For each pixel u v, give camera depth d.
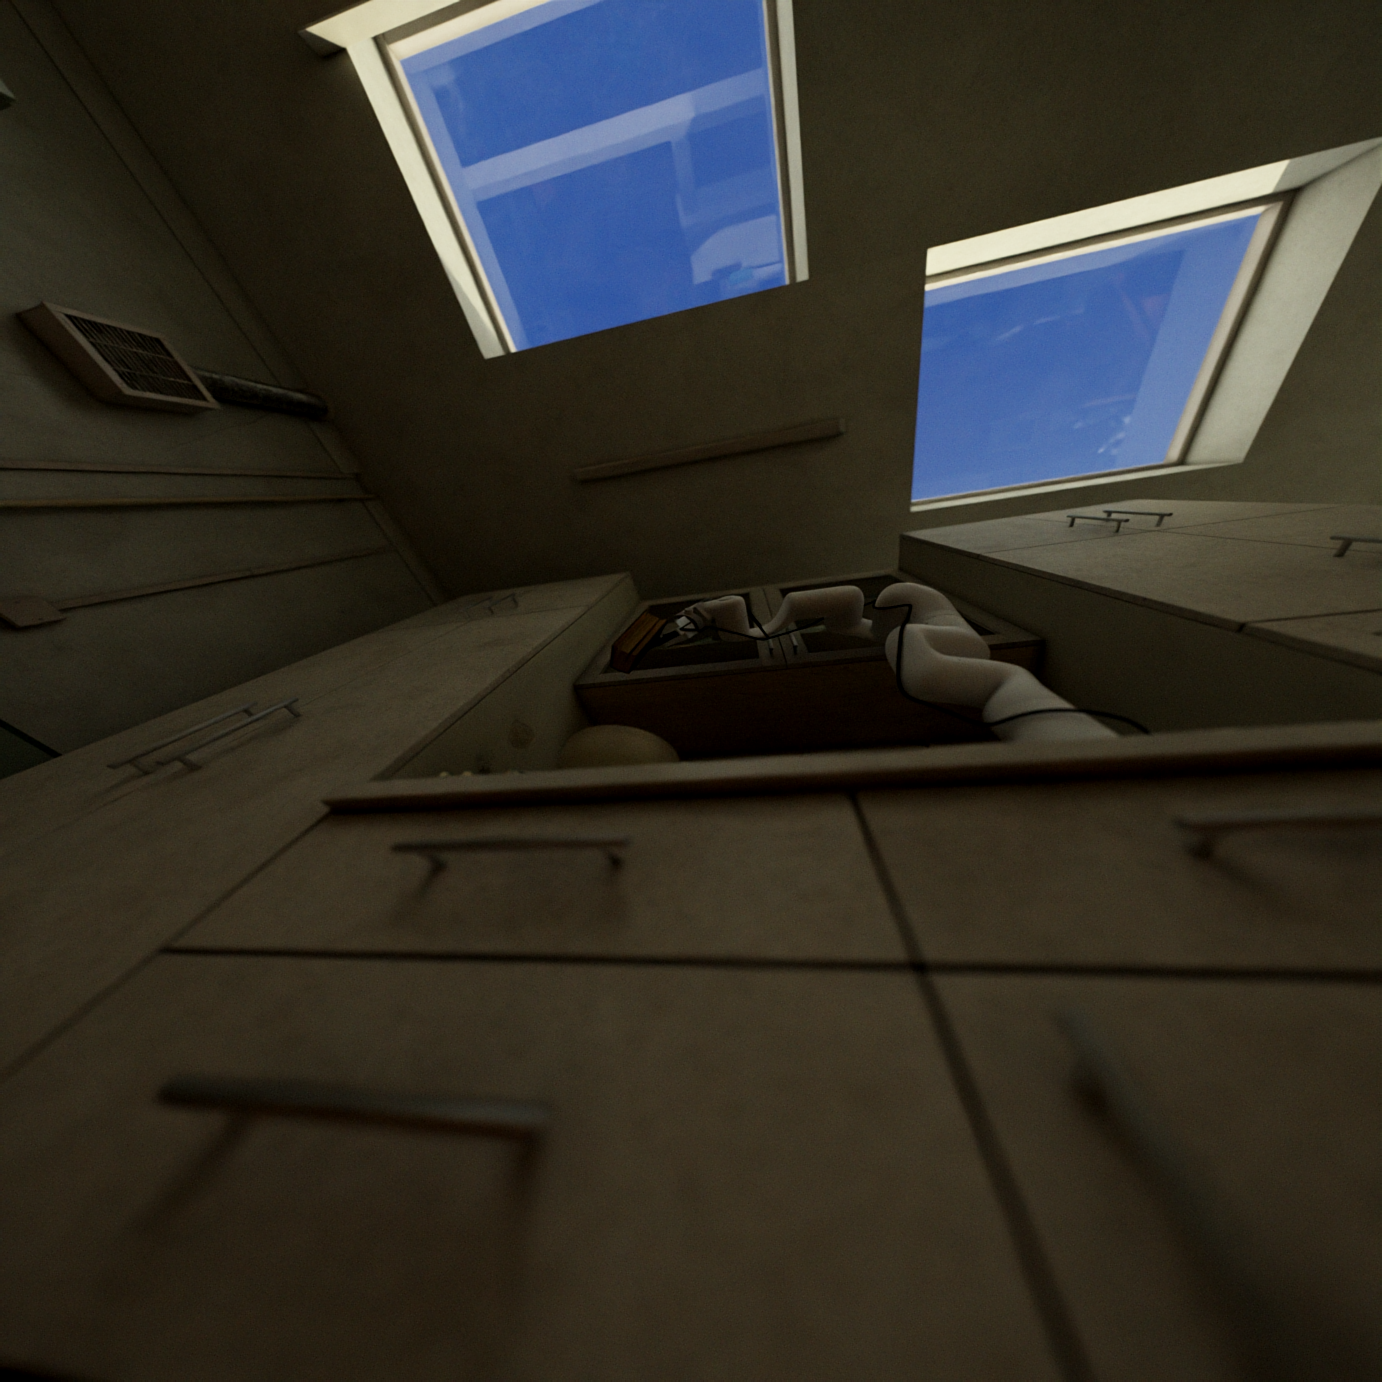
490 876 0.325
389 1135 0.191
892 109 1.206
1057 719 0.454
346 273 1.519
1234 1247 0.115
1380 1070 0.163
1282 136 1.186
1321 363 1.477
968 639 0.652
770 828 0.325
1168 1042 0.179
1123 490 1.770
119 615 1.161
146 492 1.259
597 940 0.262
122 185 1.332
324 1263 0.159
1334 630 0.461
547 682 0.928
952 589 1.224
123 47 1.239
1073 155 1.234
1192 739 0.316
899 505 1.873
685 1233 0.153
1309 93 1.139
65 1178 0.195
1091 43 1.116
